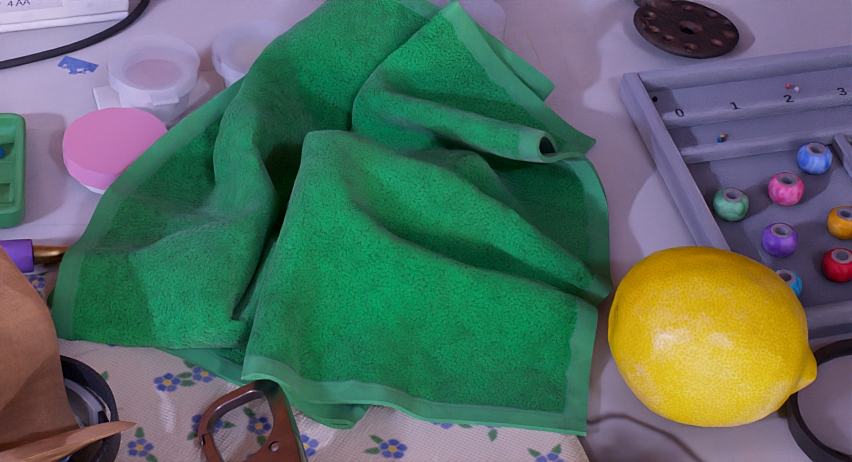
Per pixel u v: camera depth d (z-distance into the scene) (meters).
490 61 0.887
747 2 0.958
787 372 0.726
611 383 0.775
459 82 0.884
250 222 0.800
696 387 0.722
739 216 0.831
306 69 0.878
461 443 0.751
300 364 0.764
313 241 0.778
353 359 0.767
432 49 0.880
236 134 0.839
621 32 0.942
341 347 0.771
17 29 0.944
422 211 0.801
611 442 0.752
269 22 0.950
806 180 0.854
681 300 0.724
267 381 0.754
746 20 0.948
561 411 0.759
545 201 0.849
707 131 0.879
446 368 0.775
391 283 0.778
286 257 0.776
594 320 0.784
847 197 0.845
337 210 0.782
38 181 0.867
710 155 0.862
